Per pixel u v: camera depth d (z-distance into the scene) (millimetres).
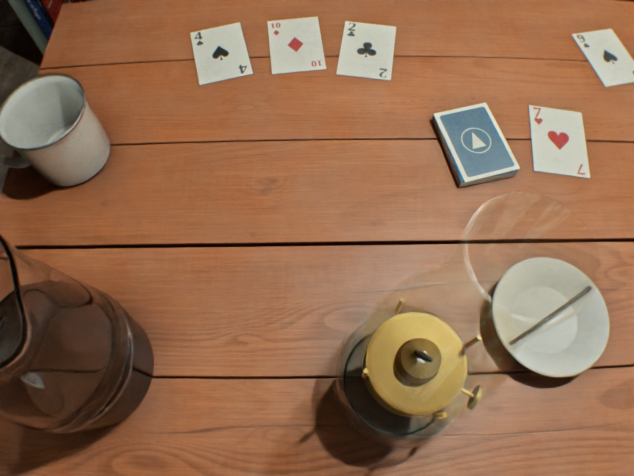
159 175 502
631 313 440
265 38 577
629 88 548
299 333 437
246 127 525
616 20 594
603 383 415
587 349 410
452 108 533
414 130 522
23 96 460
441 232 474
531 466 390
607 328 410
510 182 496
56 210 487
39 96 474
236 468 392
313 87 546
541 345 422
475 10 596
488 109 518
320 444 400
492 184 495
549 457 392
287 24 584
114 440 400
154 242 472
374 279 456
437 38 576
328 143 516
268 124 526
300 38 574
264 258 465
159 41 578
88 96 546
